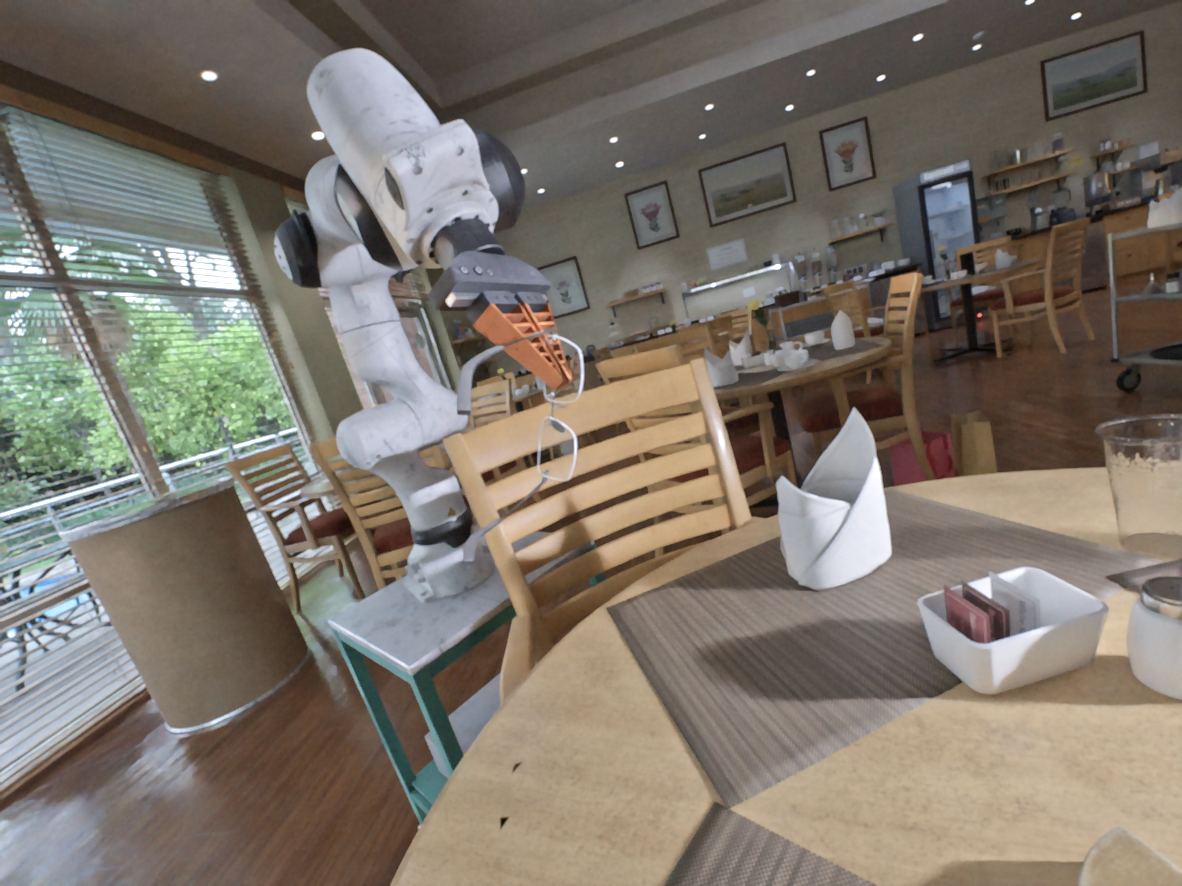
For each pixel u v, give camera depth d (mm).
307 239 716
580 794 361
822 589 516
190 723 1900
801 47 4490
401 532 2144
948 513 596
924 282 4679
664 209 6848
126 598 1781
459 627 814
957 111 6190
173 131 3116
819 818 298
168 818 1469
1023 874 243
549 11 4383
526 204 6787
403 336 904
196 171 3359
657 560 866
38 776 1879
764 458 1893
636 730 405
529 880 309
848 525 501
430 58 4567
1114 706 312
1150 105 5937
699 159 6655
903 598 470
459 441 766
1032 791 278
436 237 396
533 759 405
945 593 375
